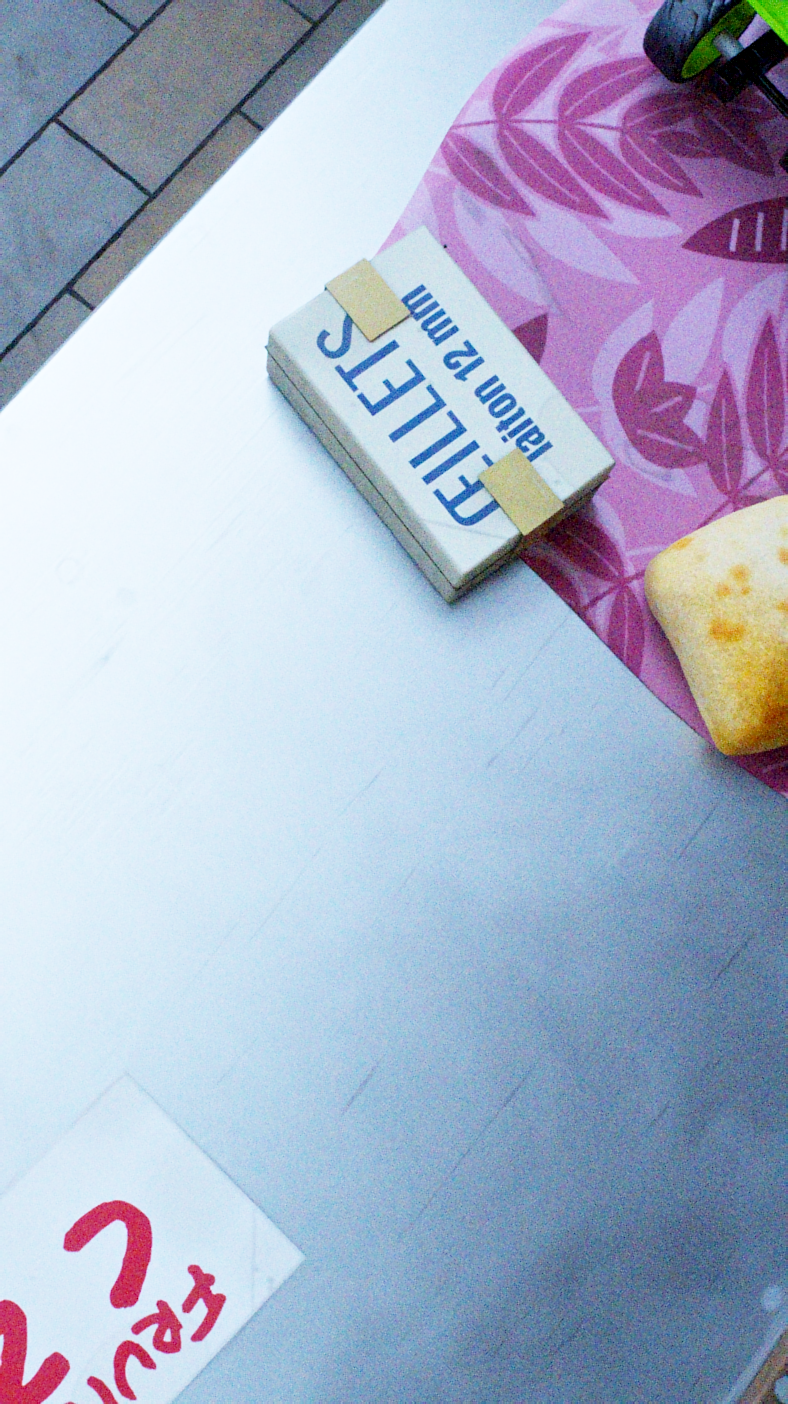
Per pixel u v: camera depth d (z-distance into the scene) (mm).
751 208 625
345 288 560
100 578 568
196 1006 540
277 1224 529
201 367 589
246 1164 531
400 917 554
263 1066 539
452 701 572
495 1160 540
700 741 578
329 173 610
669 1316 535
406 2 629
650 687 579
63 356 584
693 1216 543
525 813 566
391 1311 527
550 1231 537
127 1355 514
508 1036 549
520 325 604
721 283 617
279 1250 526
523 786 568
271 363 575
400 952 551
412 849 559
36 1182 522
